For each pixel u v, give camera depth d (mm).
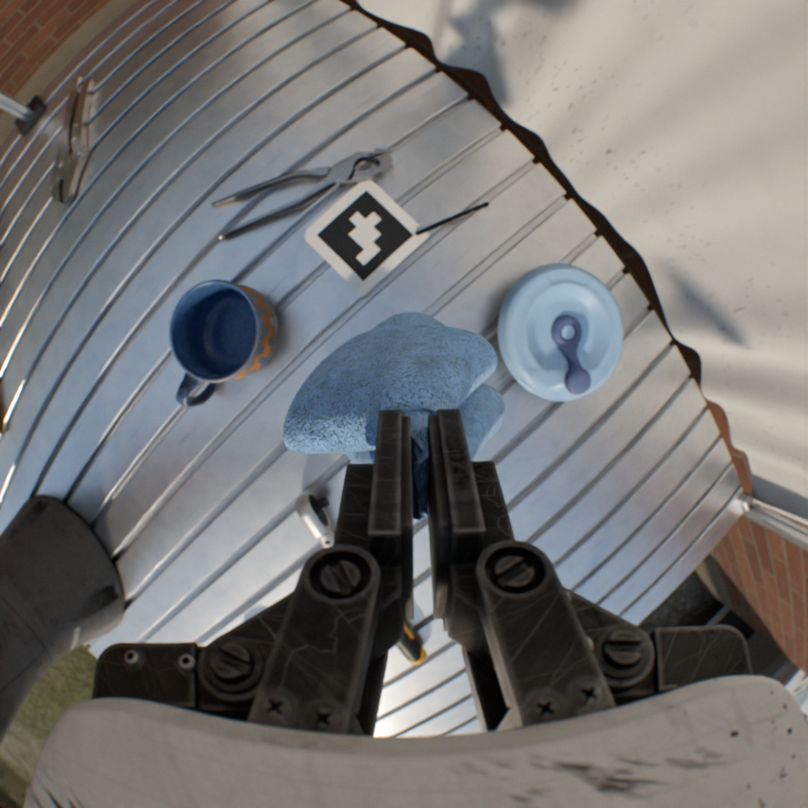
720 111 170
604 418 450
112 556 441
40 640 277
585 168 364
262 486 436
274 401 424
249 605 462
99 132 359
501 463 445
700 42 137
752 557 798
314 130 384
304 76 371
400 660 478
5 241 367
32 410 407
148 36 336
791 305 230
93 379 408
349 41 369
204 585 463
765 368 324
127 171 373
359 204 399
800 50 71
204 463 429
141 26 330
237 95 369
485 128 392
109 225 382
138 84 352
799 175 143
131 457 423
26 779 1779
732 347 344
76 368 404
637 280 641
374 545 63
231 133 377
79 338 399
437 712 507
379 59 373
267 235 399
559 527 460
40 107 324
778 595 715
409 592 71
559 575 470
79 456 419
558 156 386
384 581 62
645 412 446
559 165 397
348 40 366
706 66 150
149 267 395
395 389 103
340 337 418
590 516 461
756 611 916
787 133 129
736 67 128
